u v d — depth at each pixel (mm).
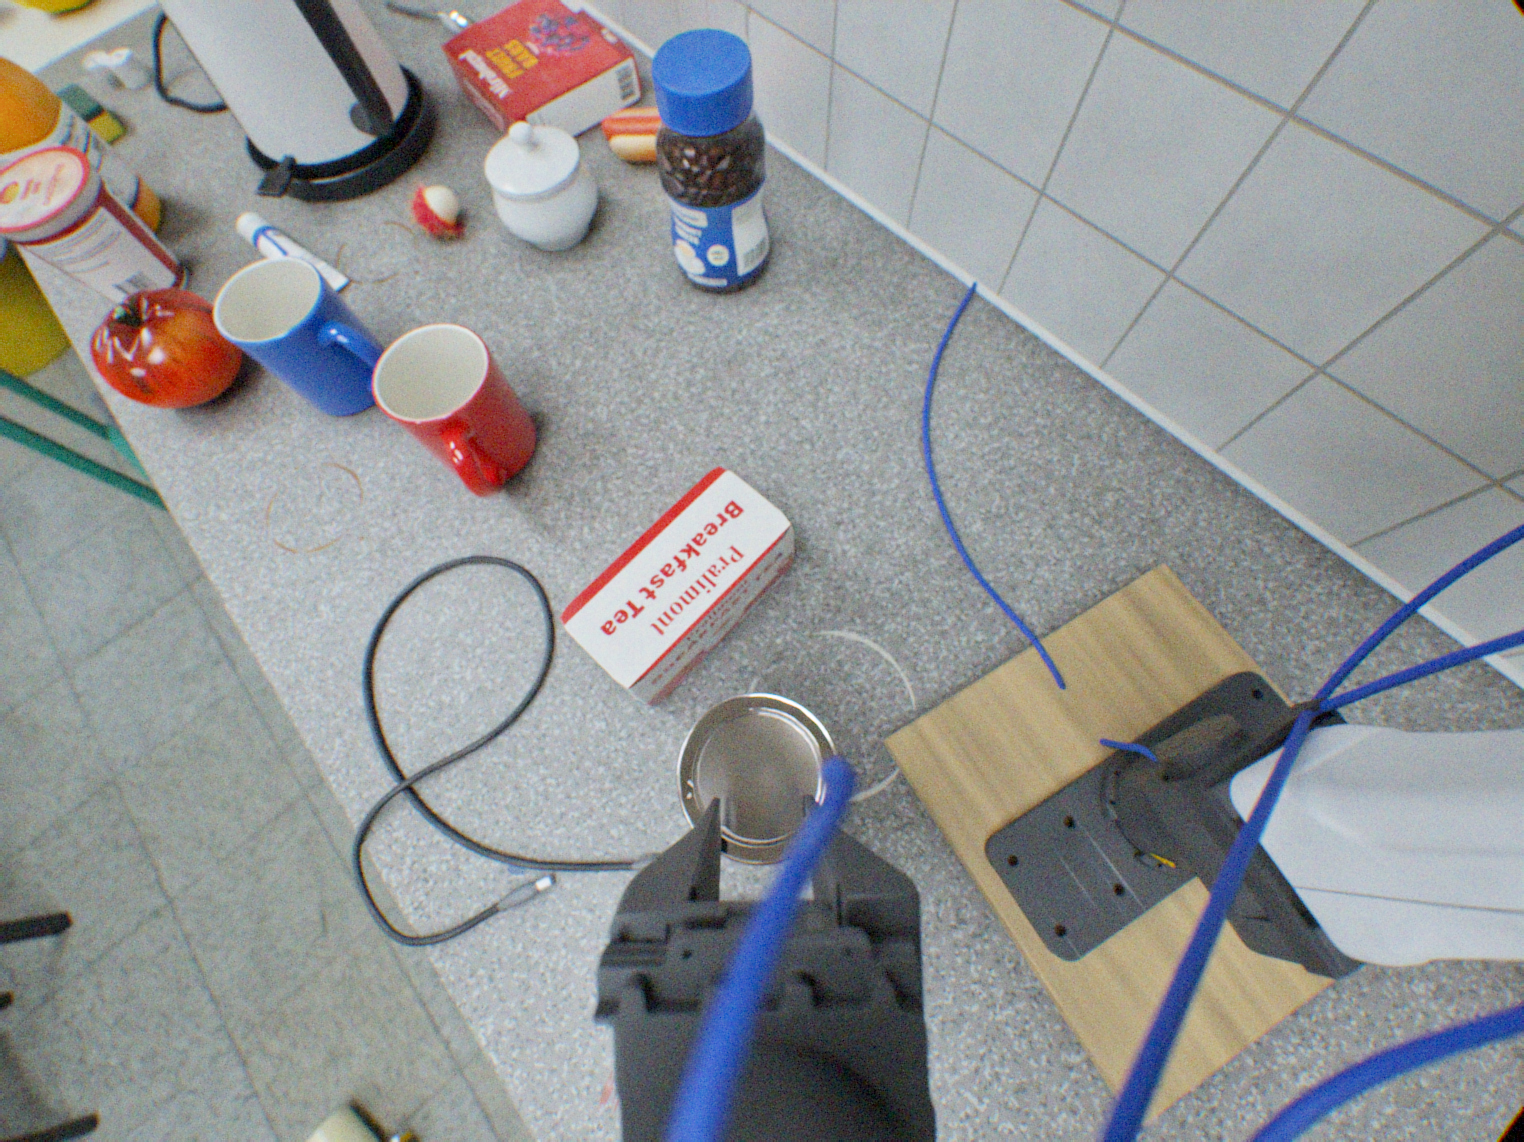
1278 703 376
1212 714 377
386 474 503
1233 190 341
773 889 76
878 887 178
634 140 575
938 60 422
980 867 366
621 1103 152
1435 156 275
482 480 419
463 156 626
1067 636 408
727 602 380
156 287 565
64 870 1284
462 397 495
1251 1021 332
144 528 1554
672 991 158
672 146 431
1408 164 283
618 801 406
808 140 566
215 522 499
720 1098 58
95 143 563
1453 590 391
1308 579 426
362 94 517
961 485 467
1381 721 392
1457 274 295
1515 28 229
